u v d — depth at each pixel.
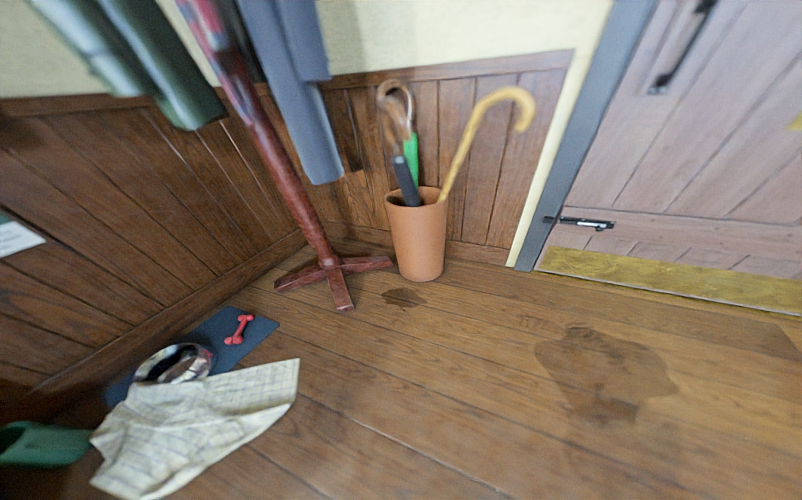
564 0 0.526
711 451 0.571
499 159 0.819
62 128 0.620
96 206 0.705
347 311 1.009
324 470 0.594
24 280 0.634
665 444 0.587
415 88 0.756
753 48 0.483
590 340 0.823
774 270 0.756
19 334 0.650
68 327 0.723
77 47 0.403
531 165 0.795
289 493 0.564
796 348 0.752
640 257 0.886
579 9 0.527
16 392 0.672
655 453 0.575
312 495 0.559
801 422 0.603
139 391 0.736
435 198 0.963
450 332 0.890
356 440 0.639
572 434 0.616
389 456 0.607
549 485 0.544
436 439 0.629
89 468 0.632
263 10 0.465
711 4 0.435
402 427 0.656
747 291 0.832
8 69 0.539
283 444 0.644
